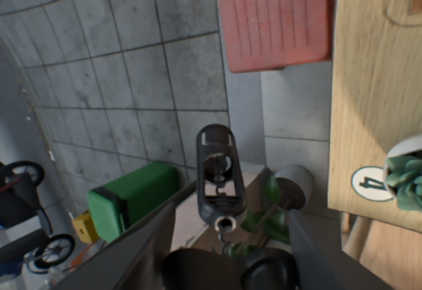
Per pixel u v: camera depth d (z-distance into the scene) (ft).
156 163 5.912
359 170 1.188
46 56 7.438
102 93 6.450
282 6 1.964
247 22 2.160
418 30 0.938
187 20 4.237
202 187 0.564
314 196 3.973
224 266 0.378
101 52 5.894
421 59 0.953
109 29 5.455
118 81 5.897
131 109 5.994
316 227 4.142
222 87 4.278
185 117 5.027
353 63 1.059
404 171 0.885
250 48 2.222
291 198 3.618
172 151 5.622
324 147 3.621
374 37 0.996
